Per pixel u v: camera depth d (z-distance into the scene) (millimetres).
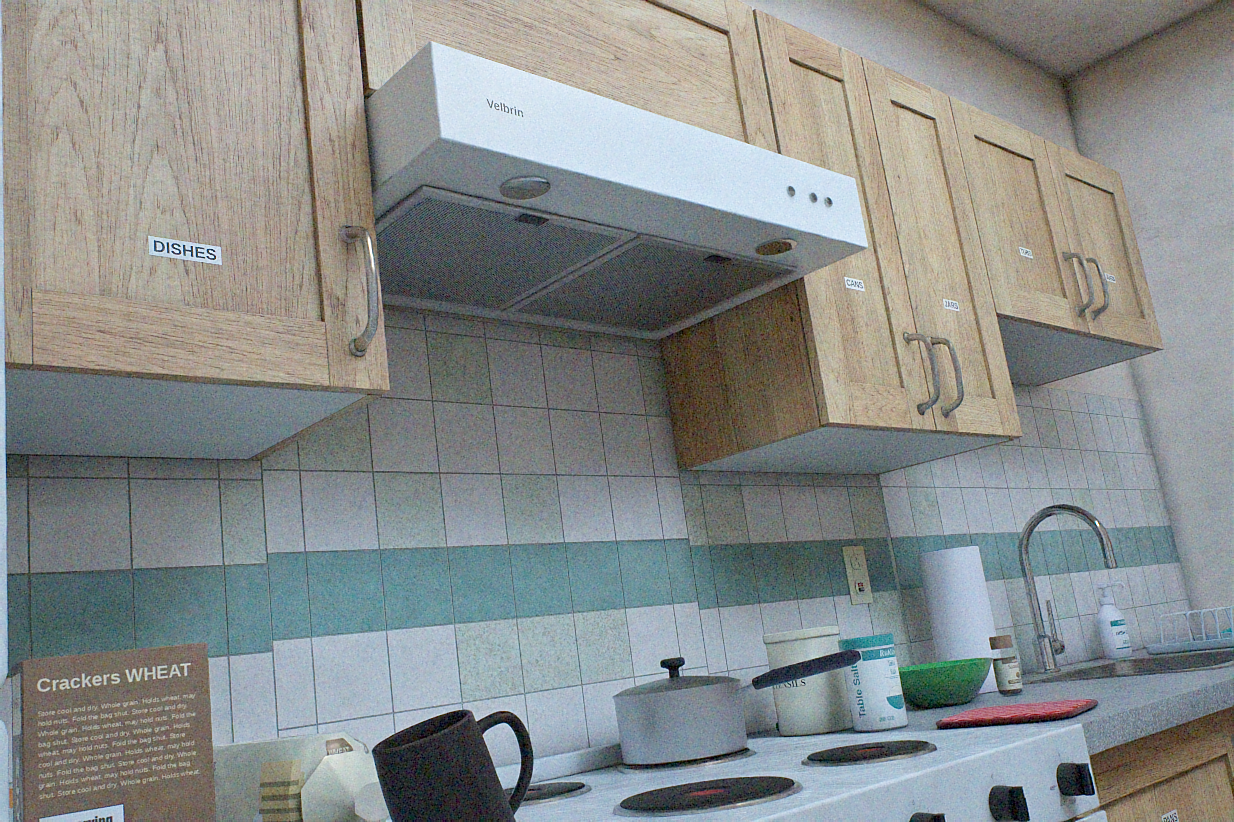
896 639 2195
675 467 1899
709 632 1852
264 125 1150
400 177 1198
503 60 1410
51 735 752
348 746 1003
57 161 997
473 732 837
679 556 1851
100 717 771
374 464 1507
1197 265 3206
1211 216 3184
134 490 1285
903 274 1923
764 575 1981
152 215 1044
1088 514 2359
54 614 1196
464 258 1435
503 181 1241
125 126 1048
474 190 1254
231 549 1344
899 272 1916
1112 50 3394
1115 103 3411
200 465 1345
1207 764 1678
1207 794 1652
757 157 1489
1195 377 3195
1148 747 1549
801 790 1088
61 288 971
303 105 1189
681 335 1913
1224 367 3138
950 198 2124
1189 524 3188
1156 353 3281
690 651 1812
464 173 1209
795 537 2066
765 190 1482
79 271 985
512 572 1614
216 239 1081
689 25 1701
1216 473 3140
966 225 2128
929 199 2072
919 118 2128
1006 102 3214
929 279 1995
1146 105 3339
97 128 1030
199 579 1309
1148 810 1519
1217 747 1699
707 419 1857
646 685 1512
